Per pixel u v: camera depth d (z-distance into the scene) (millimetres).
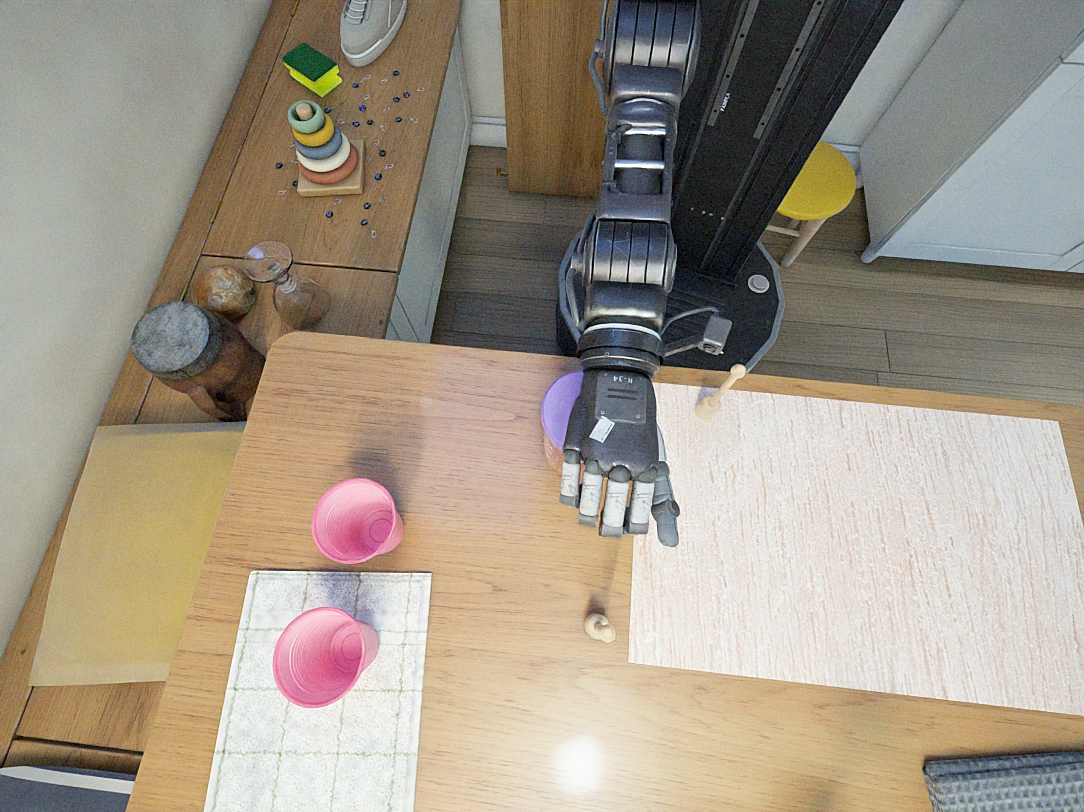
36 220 749
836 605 487
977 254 1361
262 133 1094
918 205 1242
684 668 470
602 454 345
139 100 900
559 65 1265
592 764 446
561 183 1554
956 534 508
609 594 492
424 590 490
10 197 712
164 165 967
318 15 1215
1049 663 470
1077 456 535
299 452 540
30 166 733
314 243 999
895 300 1467
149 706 736
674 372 569
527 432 546
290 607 486
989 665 469
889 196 1360
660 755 448
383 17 1131
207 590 495
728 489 524
